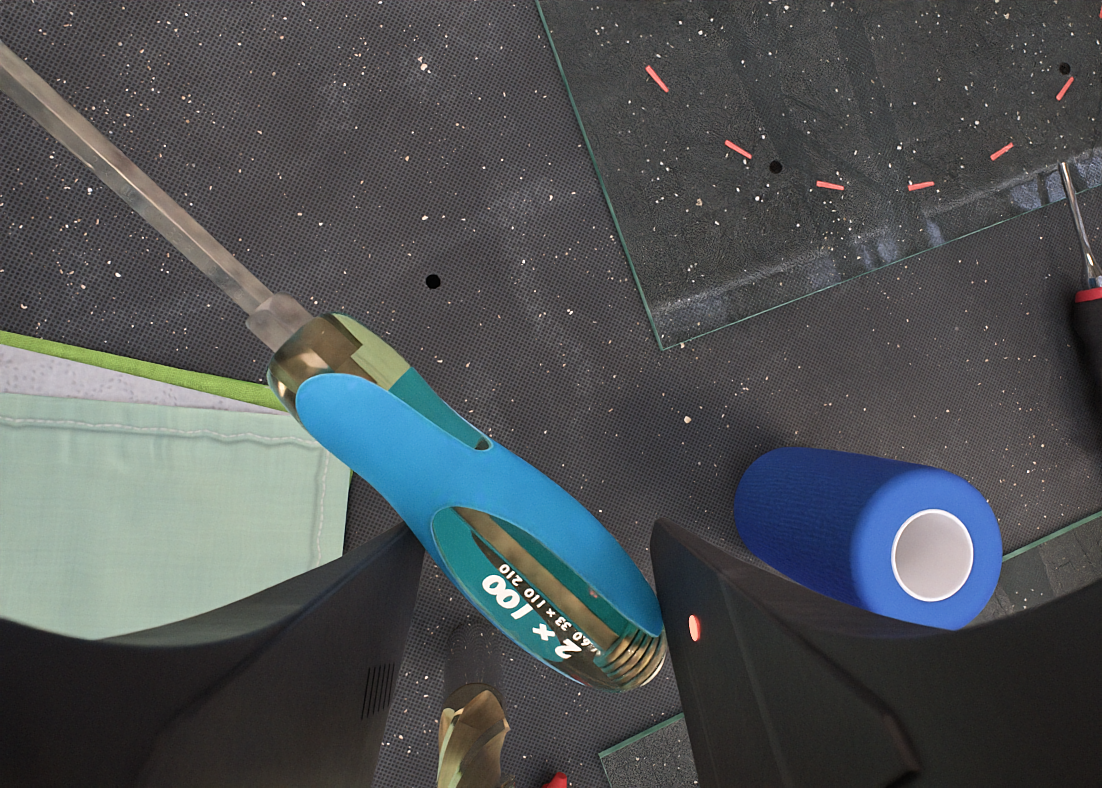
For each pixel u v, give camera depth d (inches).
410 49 8.52
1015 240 10.24
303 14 8.28
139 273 7.91
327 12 8.33
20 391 7.58
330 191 8.33
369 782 4.16
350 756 3.74
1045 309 10.35
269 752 2.65
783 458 8.74
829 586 7.07
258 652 2.55
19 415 7.54
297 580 3.50
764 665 3.06
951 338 10.03
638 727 9.08
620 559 5.03
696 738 4.32
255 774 2.54
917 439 9.93
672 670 9.18
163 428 7.80
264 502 8.01
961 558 6.76
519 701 8.77
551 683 8.86
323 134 8.31
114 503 7.71
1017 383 10.24
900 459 9.87
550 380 8.86
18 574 7.52
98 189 7.83
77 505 7.64
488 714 6.35
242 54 8.14
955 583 6.68
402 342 8.50
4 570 7.50
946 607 6.62
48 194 7.73
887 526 6.50
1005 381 10.20
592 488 8.96
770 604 3.12
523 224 8.80
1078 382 10.46
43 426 7.58
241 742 2.41
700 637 4.14
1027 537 10.27
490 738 5.75
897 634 2.39
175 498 7.83
